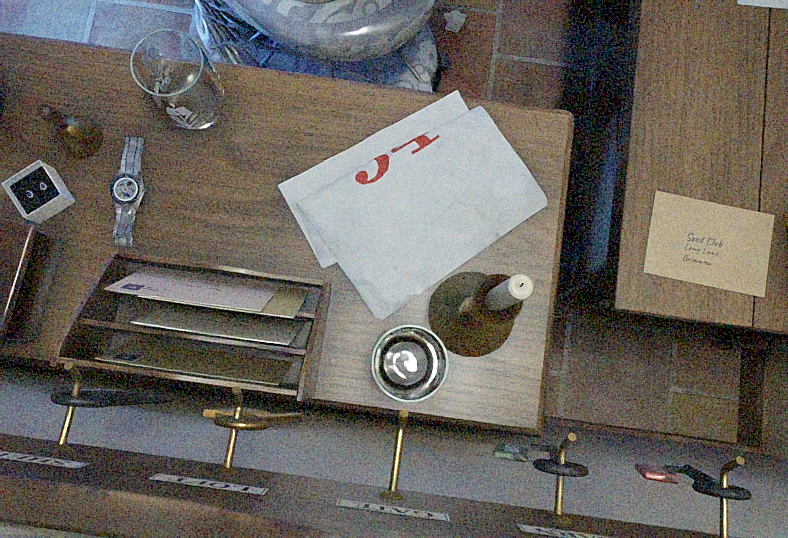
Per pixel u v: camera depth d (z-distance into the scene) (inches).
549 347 32.66
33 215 31.81
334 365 32.15
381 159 32.86
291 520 9.48
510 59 69.38
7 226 29.55
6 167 33.35
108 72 34.26
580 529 11.67
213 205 33.27
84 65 34.29
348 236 32.39
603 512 17.97
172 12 69.35
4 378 31.26
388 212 32.54
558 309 51.86
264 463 18.16
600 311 65.33
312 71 57.77
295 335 29.37
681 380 64.43
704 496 24.25
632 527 12.53
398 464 12.29
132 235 32.94
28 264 30.02
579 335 64.93
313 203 32.40
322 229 32.38
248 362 30.67
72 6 69.24
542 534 10.85
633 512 18.64
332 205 32.43
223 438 21.79
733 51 38.16
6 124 33.71
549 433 46.29
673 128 37.34
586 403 63.91
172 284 29.99
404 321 32.56
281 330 29.94
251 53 57.91
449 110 34.24
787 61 38.13
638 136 37.22
